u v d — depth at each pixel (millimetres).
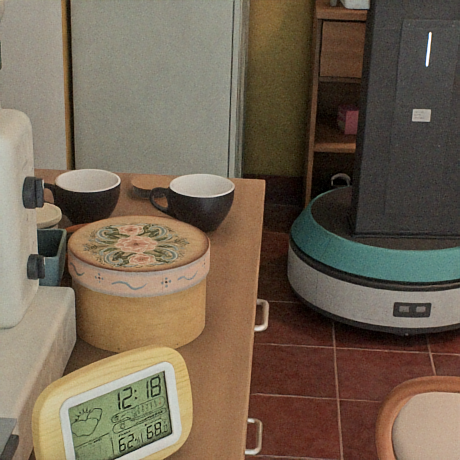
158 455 992
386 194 2755
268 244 3379
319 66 3323
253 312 1297
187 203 1484
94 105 2898
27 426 975
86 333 1206
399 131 2685
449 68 2621
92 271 1159
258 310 2945
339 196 3075
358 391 2562
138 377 962
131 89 2873
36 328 1084
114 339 1185
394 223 2791
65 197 1492
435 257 2722
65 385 915
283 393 2542
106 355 1186
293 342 2780
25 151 1056
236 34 2798
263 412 2461
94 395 932
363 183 2743
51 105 2842
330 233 2815
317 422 2429
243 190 1692
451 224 2796
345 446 2343
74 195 1483
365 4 2597
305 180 3454
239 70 2894
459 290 2743
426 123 2678
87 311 1192
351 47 3144
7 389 972
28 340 1060
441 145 2703
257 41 3586
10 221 1031
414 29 2579
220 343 1220
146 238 1230
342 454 2317
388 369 2665
